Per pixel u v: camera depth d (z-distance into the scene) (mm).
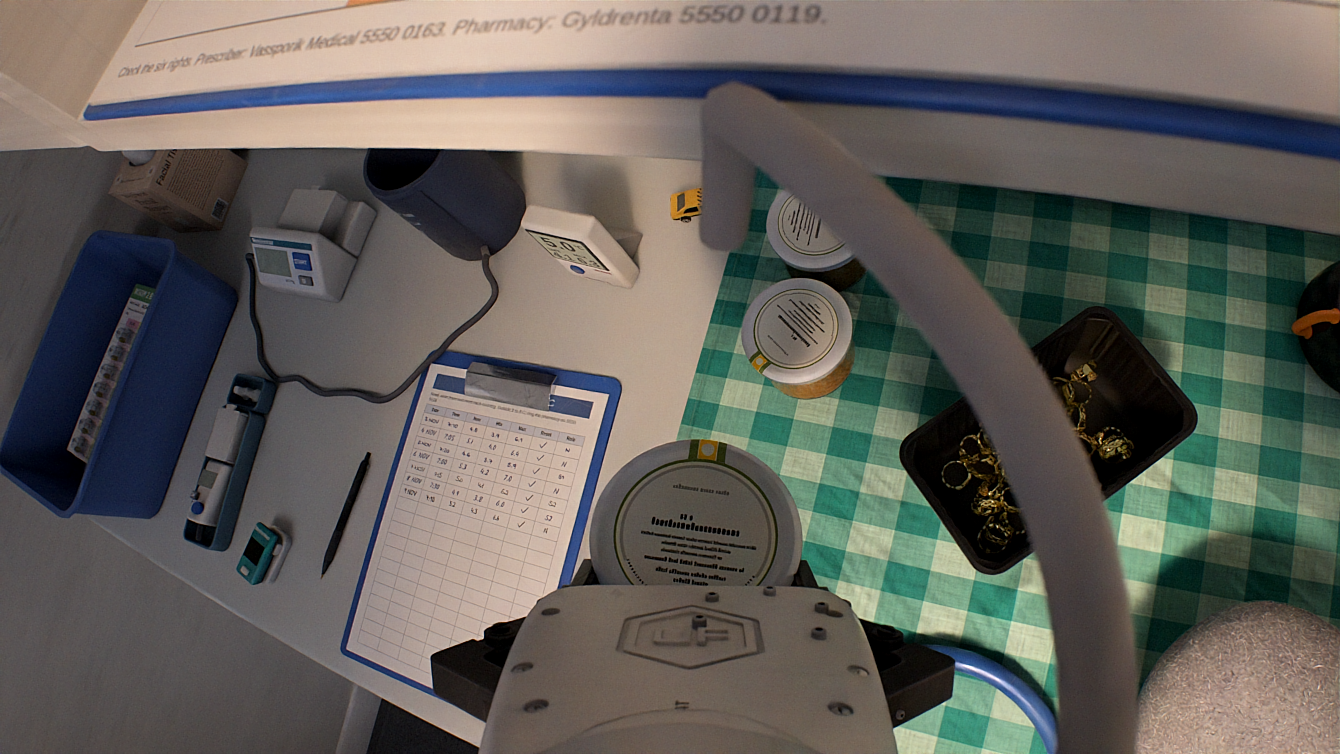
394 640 628
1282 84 63
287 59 119
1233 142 67
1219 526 461
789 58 83
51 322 812
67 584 912
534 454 646
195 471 789
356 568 671
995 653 484
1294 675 345
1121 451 475
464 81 102
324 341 783
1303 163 66
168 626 1084
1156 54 69
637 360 650
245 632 1240
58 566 898
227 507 726
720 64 86
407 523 664
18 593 841
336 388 754
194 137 148
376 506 687
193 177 875
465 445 672
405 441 697
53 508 687
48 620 885
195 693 1141
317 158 902
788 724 142
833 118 88
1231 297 507
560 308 694
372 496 693
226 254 903
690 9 90
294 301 823
